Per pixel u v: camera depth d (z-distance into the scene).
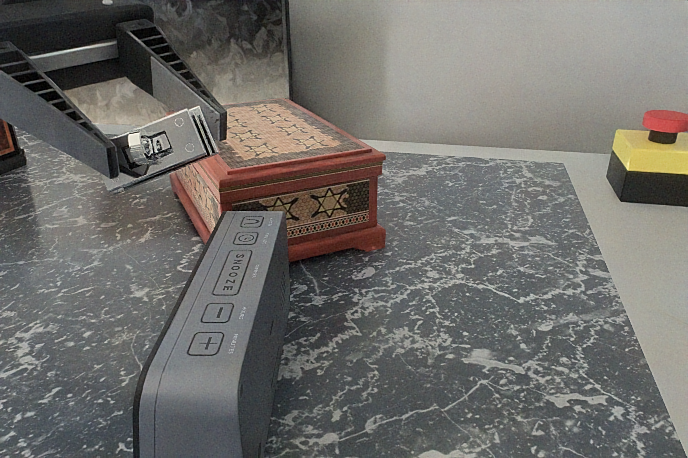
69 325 0.354
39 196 0.549
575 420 0.279
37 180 0.590
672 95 1.177
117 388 0.301
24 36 0.293
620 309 0.367
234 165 0.382
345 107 1.362
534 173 0.601
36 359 0.324
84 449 0.264
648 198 0.523
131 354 0.327
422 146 0.693
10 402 0.292
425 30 1.240
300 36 1.313
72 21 0.307
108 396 0.296
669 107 1.188
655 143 0.521
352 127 1.380
